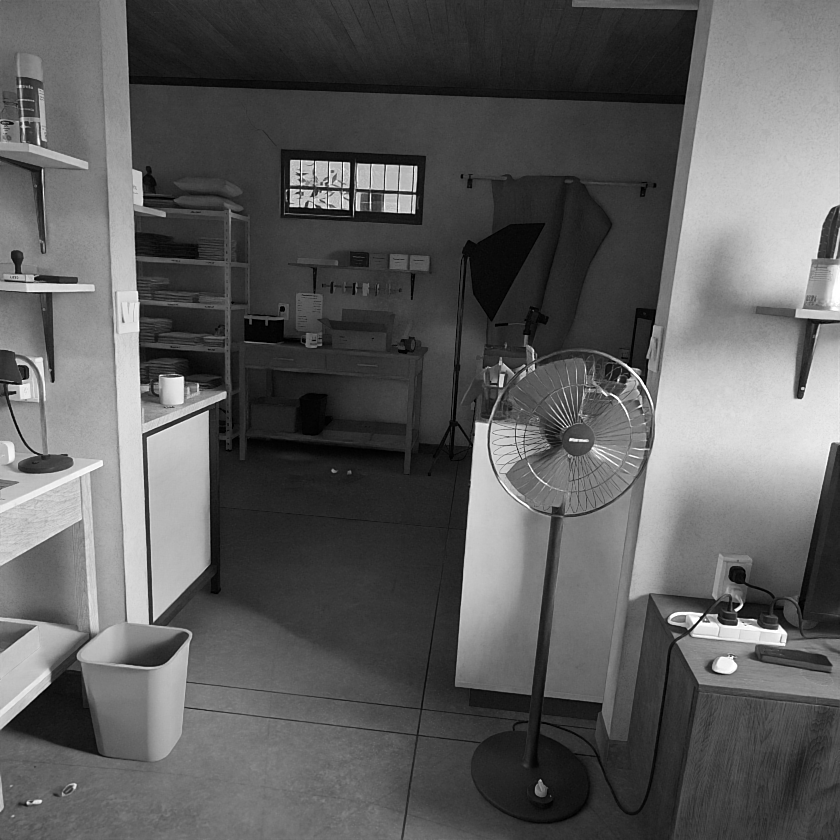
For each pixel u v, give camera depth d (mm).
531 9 3143
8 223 1679
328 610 2564
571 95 4389
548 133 4469
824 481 1439
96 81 1582
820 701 1283
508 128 4487
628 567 1734
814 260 1384
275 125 4632
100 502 1825
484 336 4807
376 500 3886
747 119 1435
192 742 1802
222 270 4893
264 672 2139
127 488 1842
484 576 1909
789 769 1321
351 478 4287
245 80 4566
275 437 4493
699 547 1654
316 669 2172
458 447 4998
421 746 1841
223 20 3516
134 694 1656
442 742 1862
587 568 1873
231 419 4723
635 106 4380
